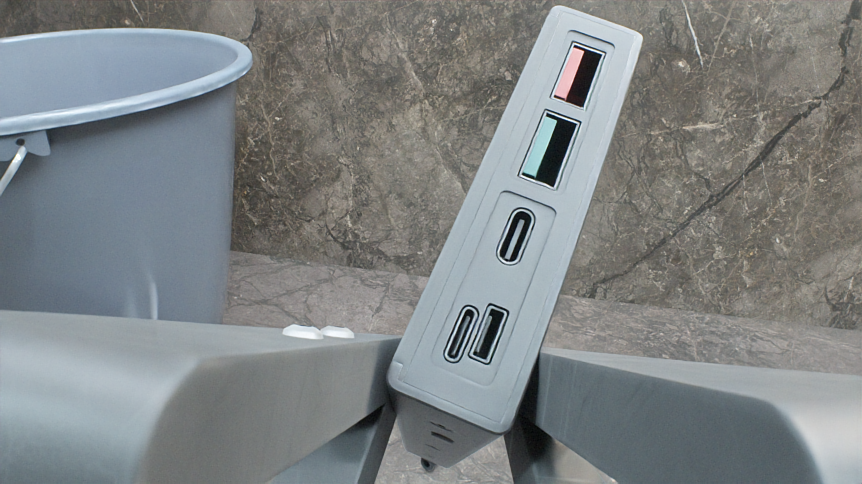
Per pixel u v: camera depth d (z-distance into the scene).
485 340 0.080
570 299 0.646
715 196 0.569
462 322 0.081
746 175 0.553
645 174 0.571
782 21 0.481
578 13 0.097
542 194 0.082
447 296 0.076
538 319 0.075
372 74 0.569
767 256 0.589
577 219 0.081
